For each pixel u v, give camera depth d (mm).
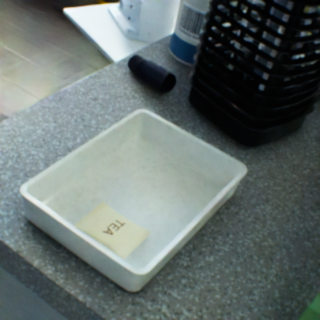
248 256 483
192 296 437
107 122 600
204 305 432
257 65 547
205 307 430
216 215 517
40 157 534
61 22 2716
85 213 482
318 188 579
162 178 538
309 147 636
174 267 458
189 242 484
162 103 649
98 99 631
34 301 464
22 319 501
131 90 659
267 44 527
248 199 544
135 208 499
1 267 471
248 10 534
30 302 470
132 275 408
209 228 502
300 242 509
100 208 485
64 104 611
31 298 464
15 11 2733
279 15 541
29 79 2257
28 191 454
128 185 521
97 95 637
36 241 451
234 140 618
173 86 659
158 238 475
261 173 580
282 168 594
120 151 558
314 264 489
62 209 480
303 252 499
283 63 532
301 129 664
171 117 630
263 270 473
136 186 522
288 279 469
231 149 603
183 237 442
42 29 2623
